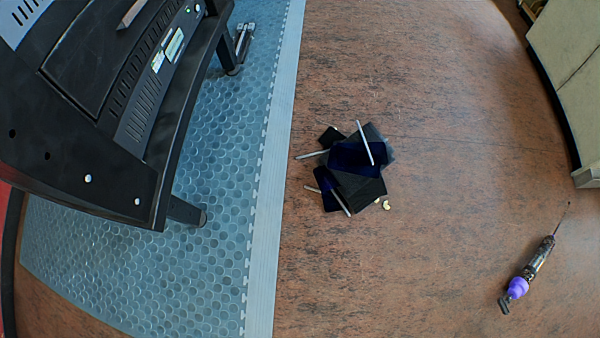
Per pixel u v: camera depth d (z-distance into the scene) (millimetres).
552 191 666
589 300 436
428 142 765
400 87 857
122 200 319
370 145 666
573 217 609
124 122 347
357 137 689
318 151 762
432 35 987
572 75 630
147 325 542
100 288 577
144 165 378
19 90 126
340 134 768
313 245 652
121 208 315
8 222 577
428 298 574
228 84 872
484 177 708
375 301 583
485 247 616
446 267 605
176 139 462
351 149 659
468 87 861
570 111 672
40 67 164
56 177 191
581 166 642
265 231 665
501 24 1081
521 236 615
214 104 838
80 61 228
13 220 614
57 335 469
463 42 977
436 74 885
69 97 223
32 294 521
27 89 137
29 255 589
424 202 687
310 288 605
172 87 507
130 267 614
